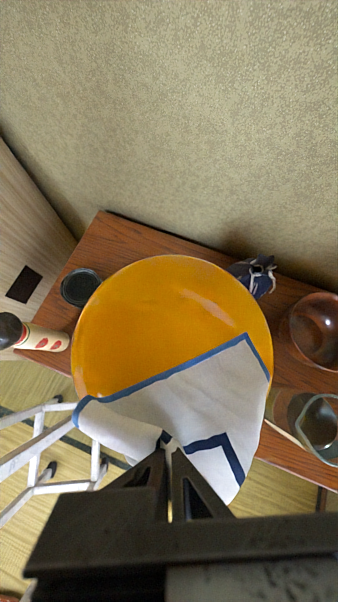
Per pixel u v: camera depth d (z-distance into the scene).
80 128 0.332
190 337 0.143
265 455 0.355
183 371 0.135
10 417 0.738
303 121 0.222
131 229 0.481
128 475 0.080
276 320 0.427
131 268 0.168
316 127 0.222
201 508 0.080
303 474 0.349
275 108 0.221
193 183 0.347
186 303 0.150
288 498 1.029
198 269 0.165
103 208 0.516
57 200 0.563
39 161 0.443
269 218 0.355
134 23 0.202
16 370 1.164
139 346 0.140
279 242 0.397
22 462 0.422
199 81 0.224
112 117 0.296
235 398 0.128
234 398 0.129
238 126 0.248
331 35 0.167
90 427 0.104
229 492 0.124
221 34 0.188
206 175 0.324
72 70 0.260
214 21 0.183
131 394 0.131
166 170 0.344
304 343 0.403
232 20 0.179
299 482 1.050
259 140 0.254
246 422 0.123
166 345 0.141
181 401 0.130
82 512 0.056
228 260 0.465
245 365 0.138
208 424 0.126
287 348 0.366
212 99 0.234
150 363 0.137
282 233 0.374
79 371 0.143
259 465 1.067
